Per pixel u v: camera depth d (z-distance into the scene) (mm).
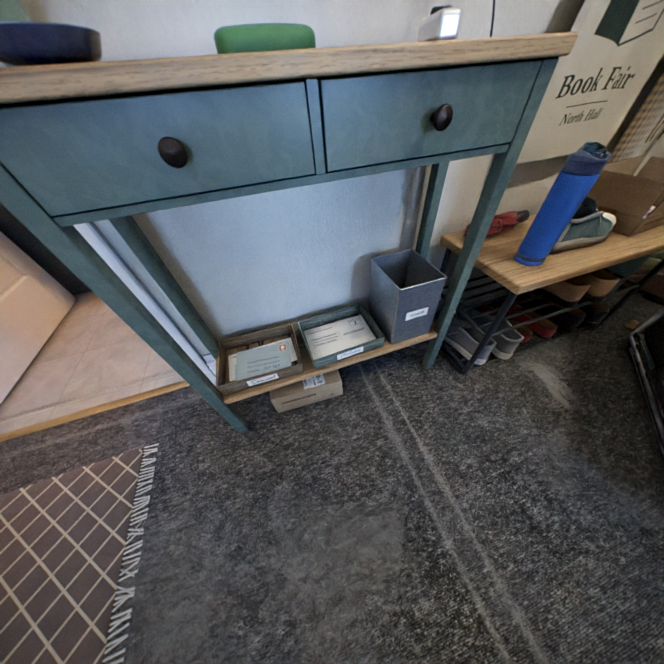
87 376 1062
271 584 579
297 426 845
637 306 1145
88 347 1190
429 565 585
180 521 677
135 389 998
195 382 584
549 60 355
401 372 973
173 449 817
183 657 512
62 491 746
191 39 385
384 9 429
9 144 248
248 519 670
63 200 290
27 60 251
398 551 606
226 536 648
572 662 477
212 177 321
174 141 268
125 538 655
